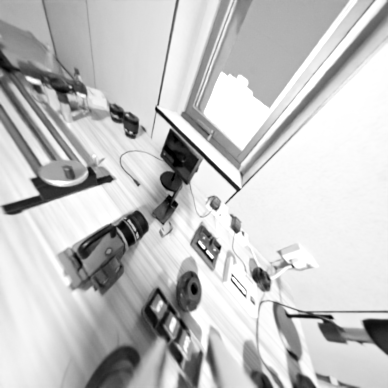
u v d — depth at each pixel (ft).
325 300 1.482
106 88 2.435
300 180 1.194
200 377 0.605
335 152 0.995
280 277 1.621
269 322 1.099
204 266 1.099
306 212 1.262
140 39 1.621
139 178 1.356
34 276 0.571
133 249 0.872
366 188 0.971
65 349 0.500
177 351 0.664
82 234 0.767
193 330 0.766
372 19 0.994
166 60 1.541
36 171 0.716
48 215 0.736
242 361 0.803
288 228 1.422
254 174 1.425
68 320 0.546
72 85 1.142
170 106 2.124
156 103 1.858
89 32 2.137
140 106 2.076
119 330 0.607
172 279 0.886
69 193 0.827
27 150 0.760
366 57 0.796
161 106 1.949
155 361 0.234
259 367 0.834
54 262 0.632
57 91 1.059
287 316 1.193
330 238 1.226
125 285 0.726
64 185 0.717
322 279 1.413
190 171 1.289
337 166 1.018
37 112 0.988
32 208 0.717
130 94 2.108
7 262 0.555
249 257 1.532
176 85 1.940
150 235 1.007
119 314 0.640
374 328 0.730
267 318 1.114
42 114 0.997
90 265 0.524
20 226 0.646
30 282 0.555
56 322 0.527
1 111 0.827
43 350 0.474
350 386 1.723
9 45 1.984
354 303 1.315
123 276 0.747
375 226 1.019
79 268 0.499
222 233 1.541
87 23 2.076
